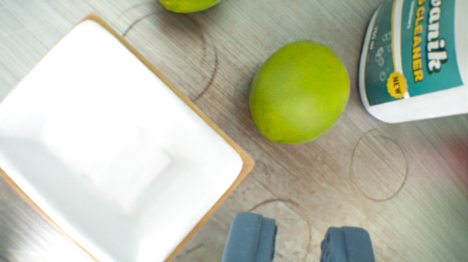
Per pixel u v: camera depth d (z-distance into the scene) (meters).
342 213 0.250
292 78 0.187
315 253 0.243
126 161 0.193
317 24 0.254
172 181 0.198
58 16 0.208
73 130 0.184
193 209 0.175
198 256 0.223
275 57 0.199
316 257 0.243
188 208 0.178
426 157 0.274
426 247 0.270
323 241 0.090
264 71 0.199
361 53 0.262
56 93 0.176
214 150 0.181
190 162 0.199
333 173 0.250
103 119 0.191
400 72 0.207
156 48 0.223
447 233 0.277
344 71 0.199
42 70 0.160
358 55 0.261
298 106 0.188
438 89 0.180
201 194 0.179
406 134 0.269
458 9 0.163
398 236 0.263
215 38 0.234
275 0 0.246
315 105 0.188
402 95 0.210
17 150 0.163
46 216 0.167
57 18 0.208
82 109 0.187
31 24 0.203
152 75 0.172
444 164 0.279
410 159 0.269
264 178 0.237
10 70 0.199
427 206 0.272
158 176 0.195
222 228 0.228
